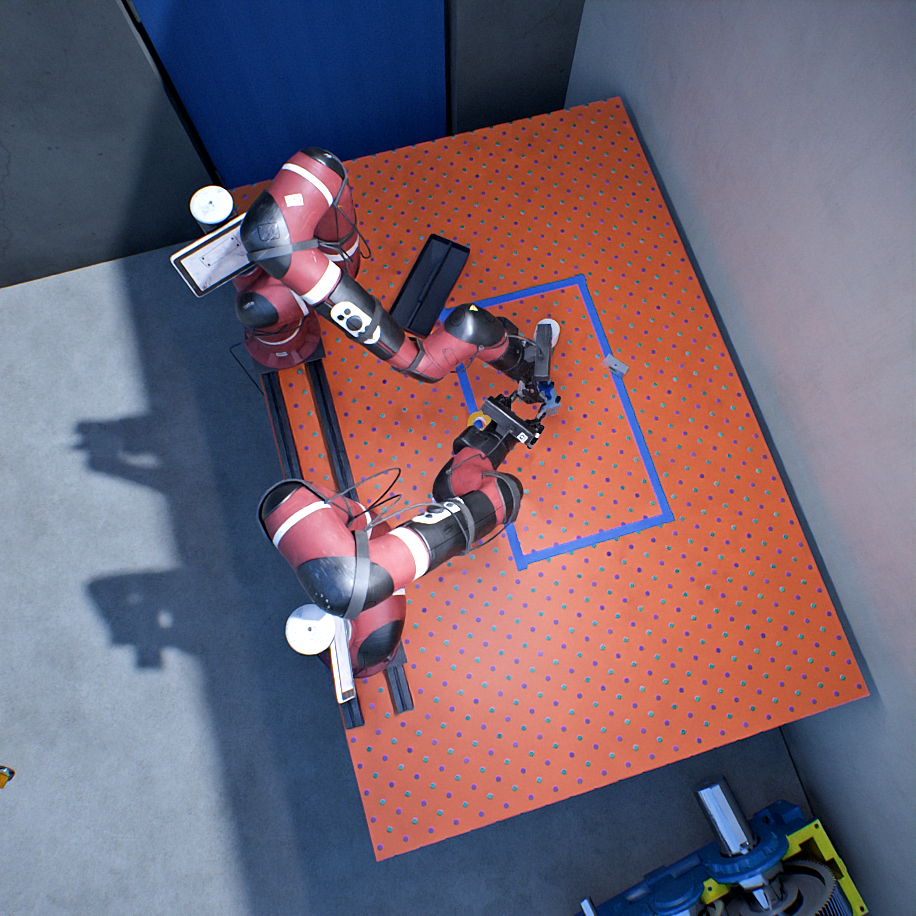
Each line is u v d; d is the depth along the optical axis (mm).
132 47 2121
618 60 2341
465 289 2066
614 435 1961
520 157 2186
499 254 2098
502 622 1825
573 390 1992
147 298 2973
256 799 2487
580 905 2198
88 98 2240
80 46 2071
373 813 1702
